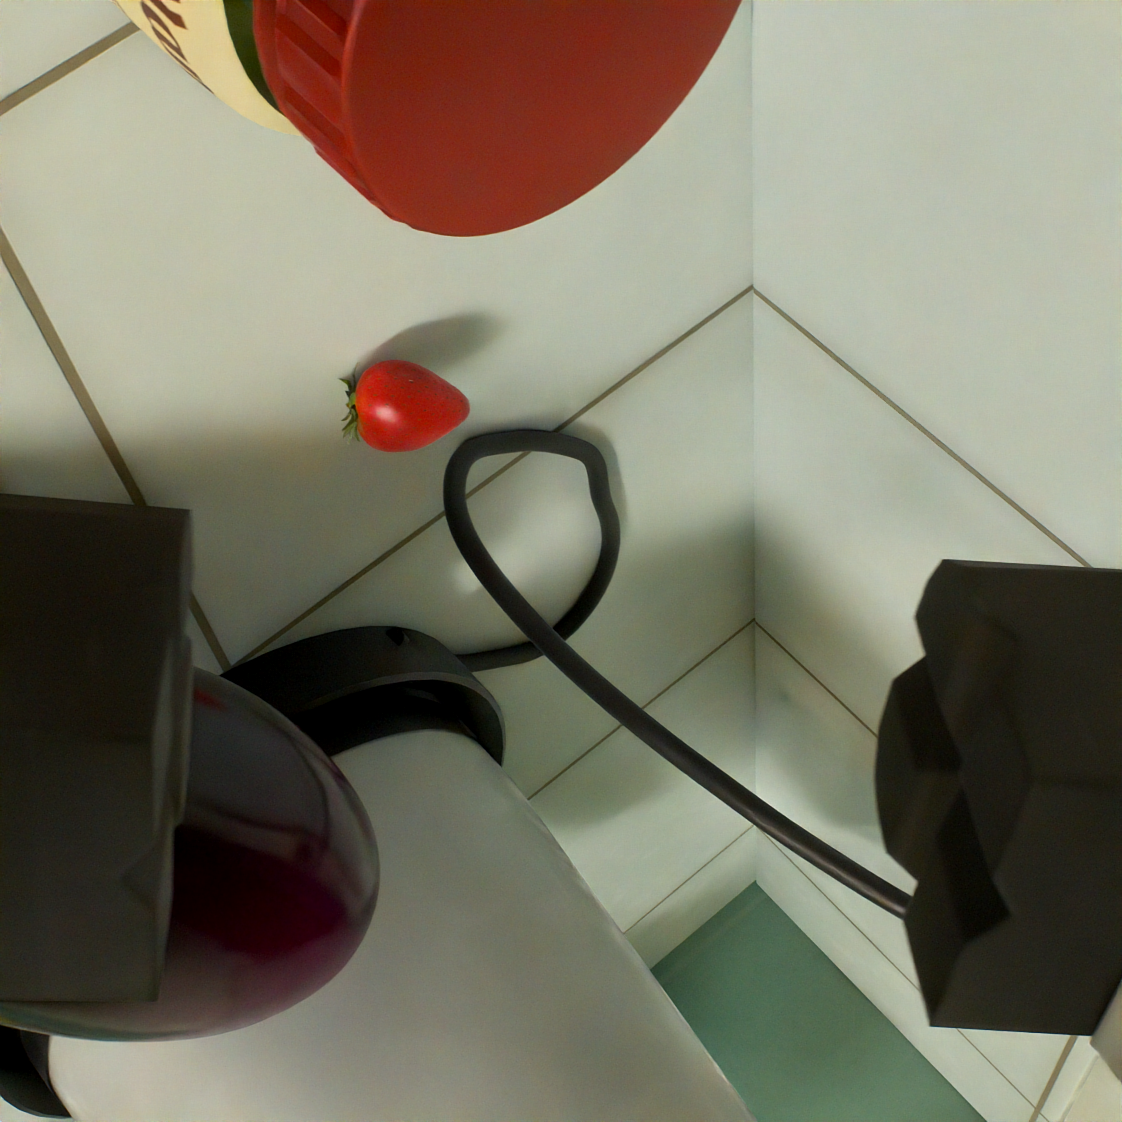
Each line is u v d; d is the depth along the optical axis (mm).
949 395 492
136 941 83
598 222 472
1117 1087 747
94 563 82
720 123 479
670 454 582
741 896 955
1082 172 390
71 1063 490
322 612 508
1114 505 460
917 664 98
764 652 730
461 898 478
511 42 239
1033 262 424
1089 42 364
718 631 702
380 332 443
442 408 439
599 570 594
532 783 681
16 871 79
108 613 79
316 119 236
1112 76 365
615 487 572
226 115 365
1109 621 88
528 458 526
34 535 83
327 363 437
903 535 566
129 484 419
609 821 759
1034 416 464
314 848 385
